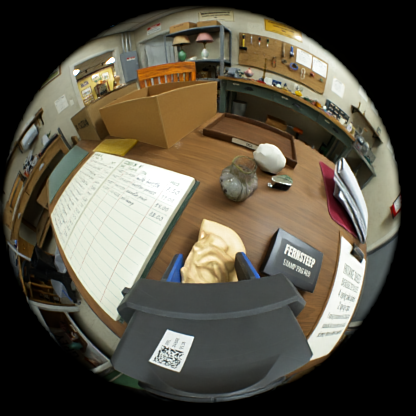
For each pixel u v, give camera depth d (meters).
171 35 0.475
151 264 0.158
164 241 0.176
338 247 0.144
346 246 0.136
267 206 0.202
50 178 0.308
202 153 0.273
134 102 0.196
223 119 0.365
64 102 0.523
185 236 0.182
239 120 0.364
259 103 1.345
